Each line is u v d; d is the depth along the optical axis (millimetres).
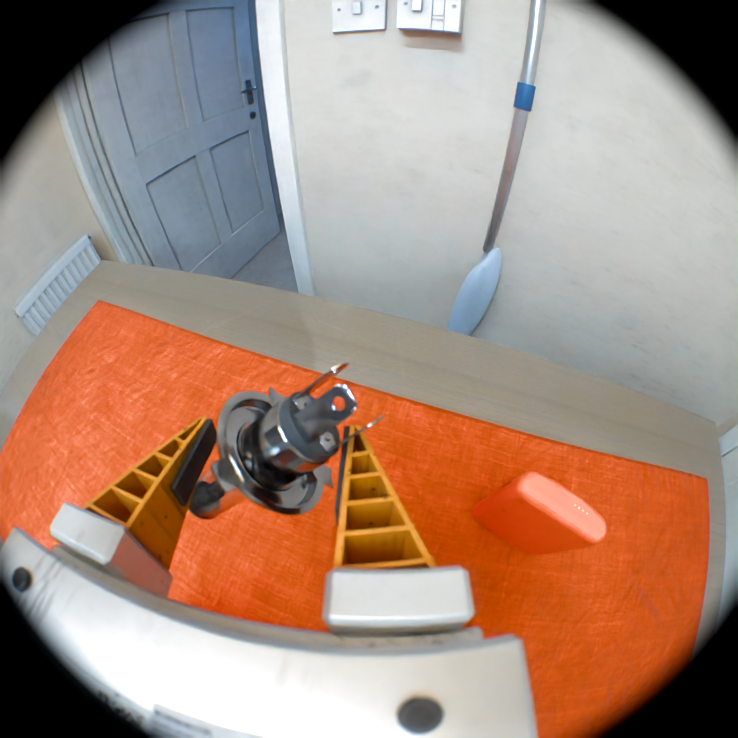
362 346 451
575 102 263
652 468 331
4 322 546
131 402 388
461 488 336
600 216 385
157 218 1033
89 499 294
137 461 337
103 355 440
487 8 192
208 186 1221
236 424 90
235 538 296
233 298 512
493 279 515
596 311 528
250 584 267
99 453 336
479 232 513
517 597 259
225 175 1300
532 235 473
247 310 494
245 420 95
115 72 454
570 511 191
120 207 860
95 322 490
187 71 723
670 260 364
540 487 204
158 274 568
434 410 393
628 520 294
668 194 286
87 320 496
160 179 958
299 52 316
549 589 260
